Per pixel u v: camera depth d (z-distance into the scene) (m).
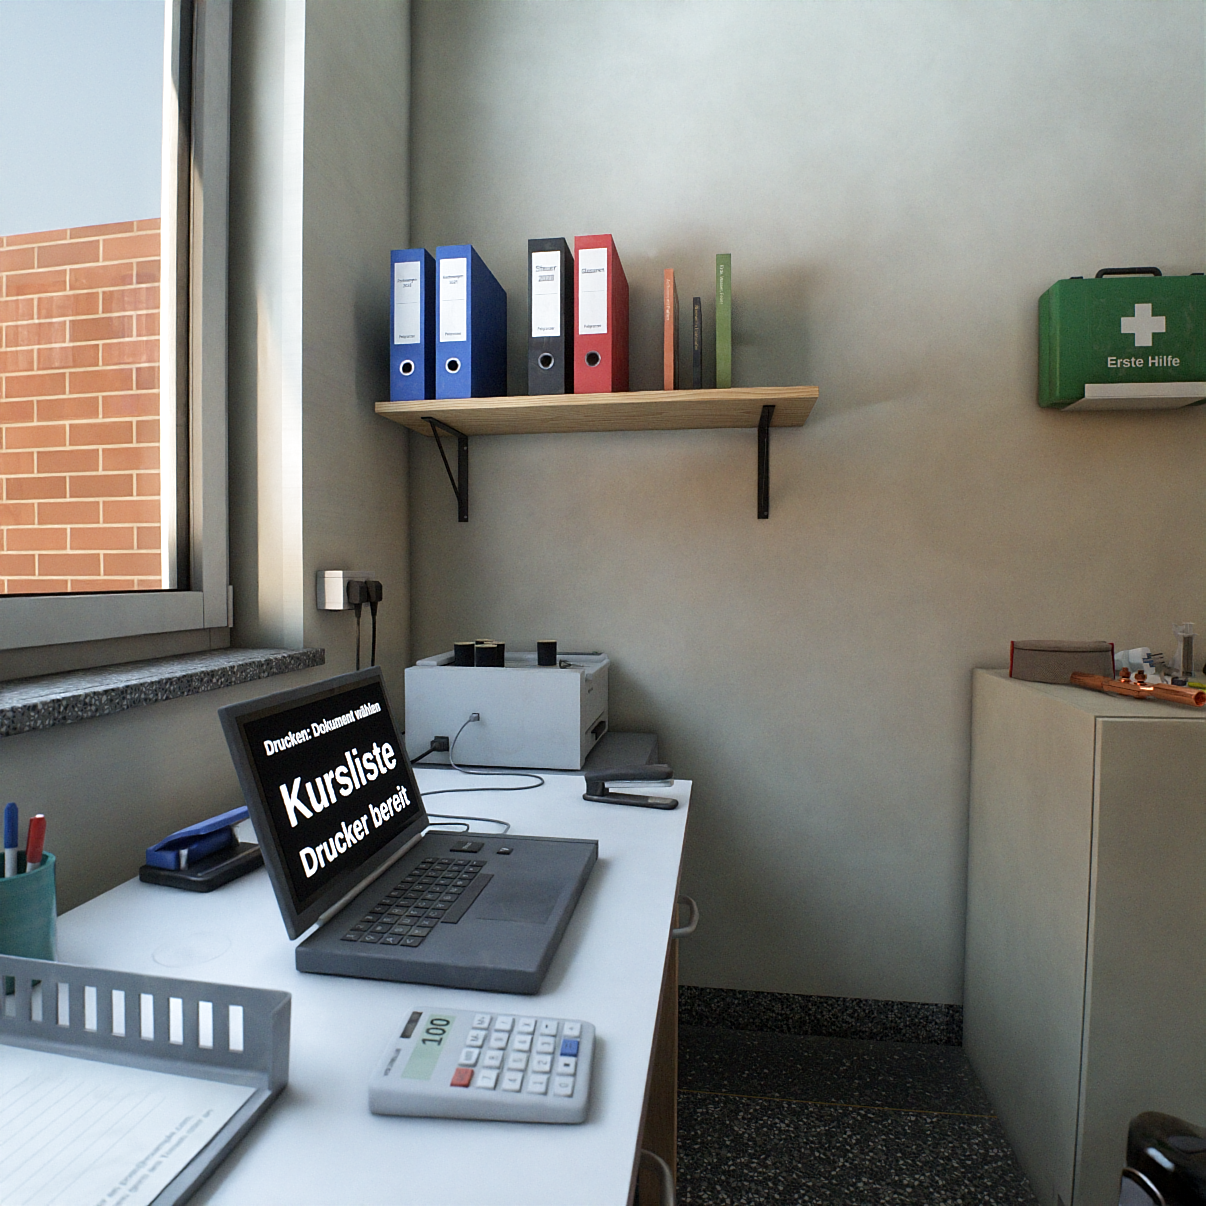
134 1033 0.537
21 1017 0.553
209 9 1.315
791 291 1.749
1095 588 1.662
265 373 1.423
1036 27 1.646
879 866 1.752
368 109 1.658
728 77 1.757
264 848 0.668
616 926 0.763
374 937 0.684
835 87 1.720
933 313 1.701
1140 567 1.646
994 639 1.699
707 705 1.806
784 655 1.774
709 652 1.802
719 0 1.755
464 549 1.890
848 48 1.712
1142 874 1.110
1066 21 1.636
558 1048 0.542
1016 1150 1.388
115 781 0.973
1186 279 1.516
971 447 1.696
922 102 1.690
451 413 1.613
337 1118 0.485
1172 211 1.614
